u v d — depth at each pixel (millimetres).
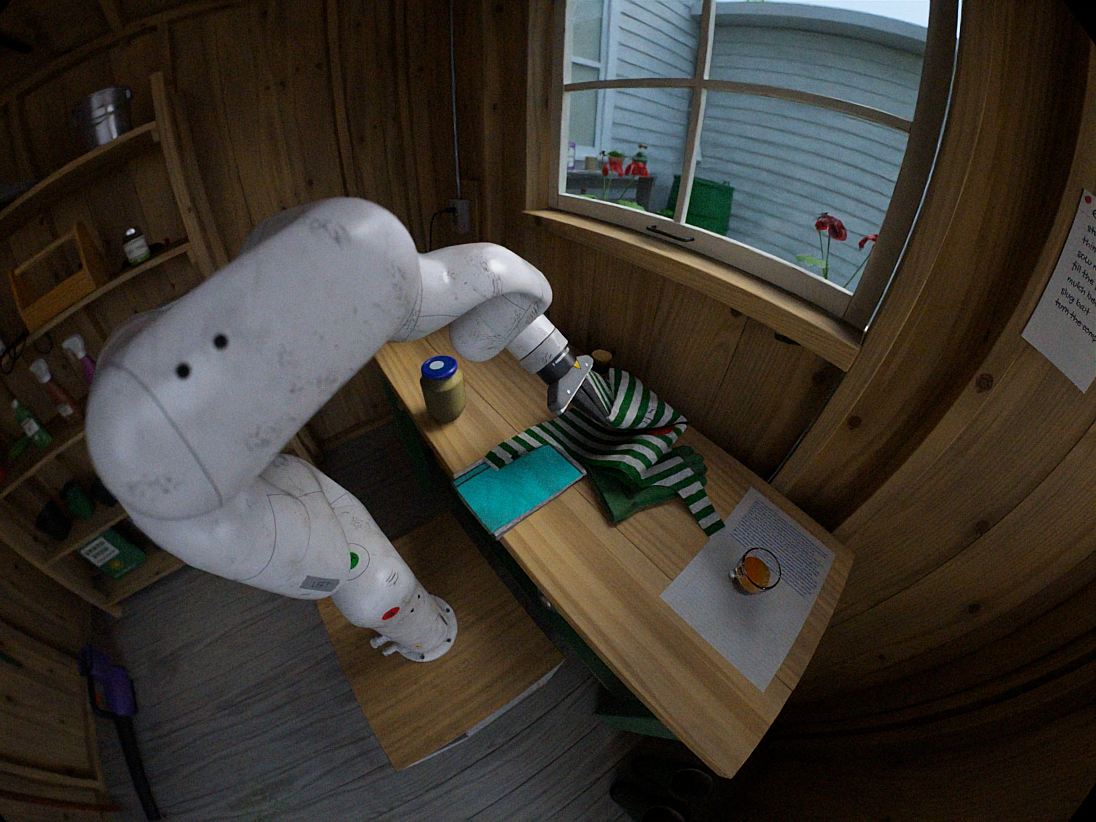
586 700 931
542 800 680
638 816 459
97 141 282
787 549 473
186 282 885
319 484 320
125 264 572
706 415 731
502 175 898
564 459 595
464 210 1006
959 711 222
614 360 904
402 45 823
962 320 253
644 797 541
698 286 530
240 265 99
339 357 148
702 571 458
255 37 531
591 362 549
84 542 619
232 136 718
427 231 1374
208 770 518
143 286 761
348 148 983
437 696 443
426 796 665
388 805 621
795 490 599
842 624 564
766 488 567
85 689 452
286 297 114
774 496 553
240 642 928
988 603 254
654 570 464
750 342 573
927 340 309
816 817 333
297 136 874
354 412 1771
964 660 277
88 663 451
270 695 813
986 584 262
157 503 83
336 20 628
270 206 967
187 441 89
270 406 120
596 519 530
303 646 979
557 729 859
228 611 1007
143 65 326
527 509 520
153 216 670
